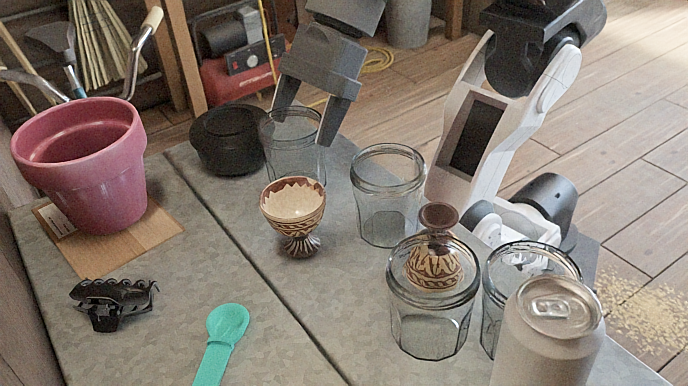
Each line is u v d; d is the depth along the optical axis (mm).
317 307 585
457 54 2868
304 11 2815
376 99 2570
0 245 570
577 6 983
